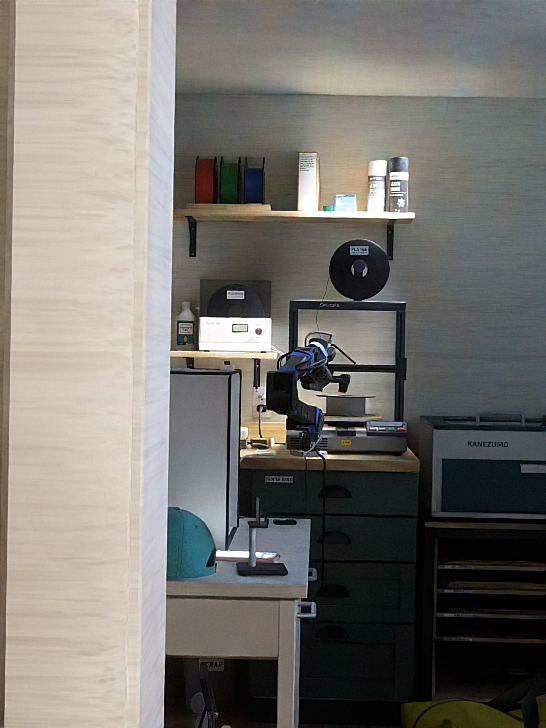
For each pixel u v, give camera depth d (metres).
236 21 4.217
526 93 5.316
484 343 5.422
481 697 4.695
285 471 4.703
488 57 4.671
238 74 5.046
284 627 2.669
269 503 4.706
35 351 0.710
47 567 0.711
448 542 5.231
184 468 3.032
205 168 5.242
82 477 0.711
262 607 2.674
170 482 3.033
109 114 0.710
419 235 5.424
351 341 5.436
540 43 4.443
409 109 5.420
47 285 0.709
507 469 4.667
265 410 5.419
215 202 5.315
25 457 0.711
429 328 5.427
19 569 0.712
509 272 5.416
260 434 5.294
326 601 4.712
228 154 5.441
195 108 5.442
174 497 3.033
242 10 4.077
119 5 0.710
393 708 4.772
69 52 0.708
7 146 0.713
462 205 5.418
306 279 5.438
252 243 5.442
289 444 4.847
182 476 3.032
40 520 0.711
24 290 0.710
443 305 5.425
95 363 0.711
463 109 5.414
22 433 0.711
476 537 4.673
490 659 5.244
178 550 2.681
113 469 0.713
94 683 0.713
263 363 5.446
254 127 5.437
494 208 5.415
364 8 4.025
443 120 5.417
